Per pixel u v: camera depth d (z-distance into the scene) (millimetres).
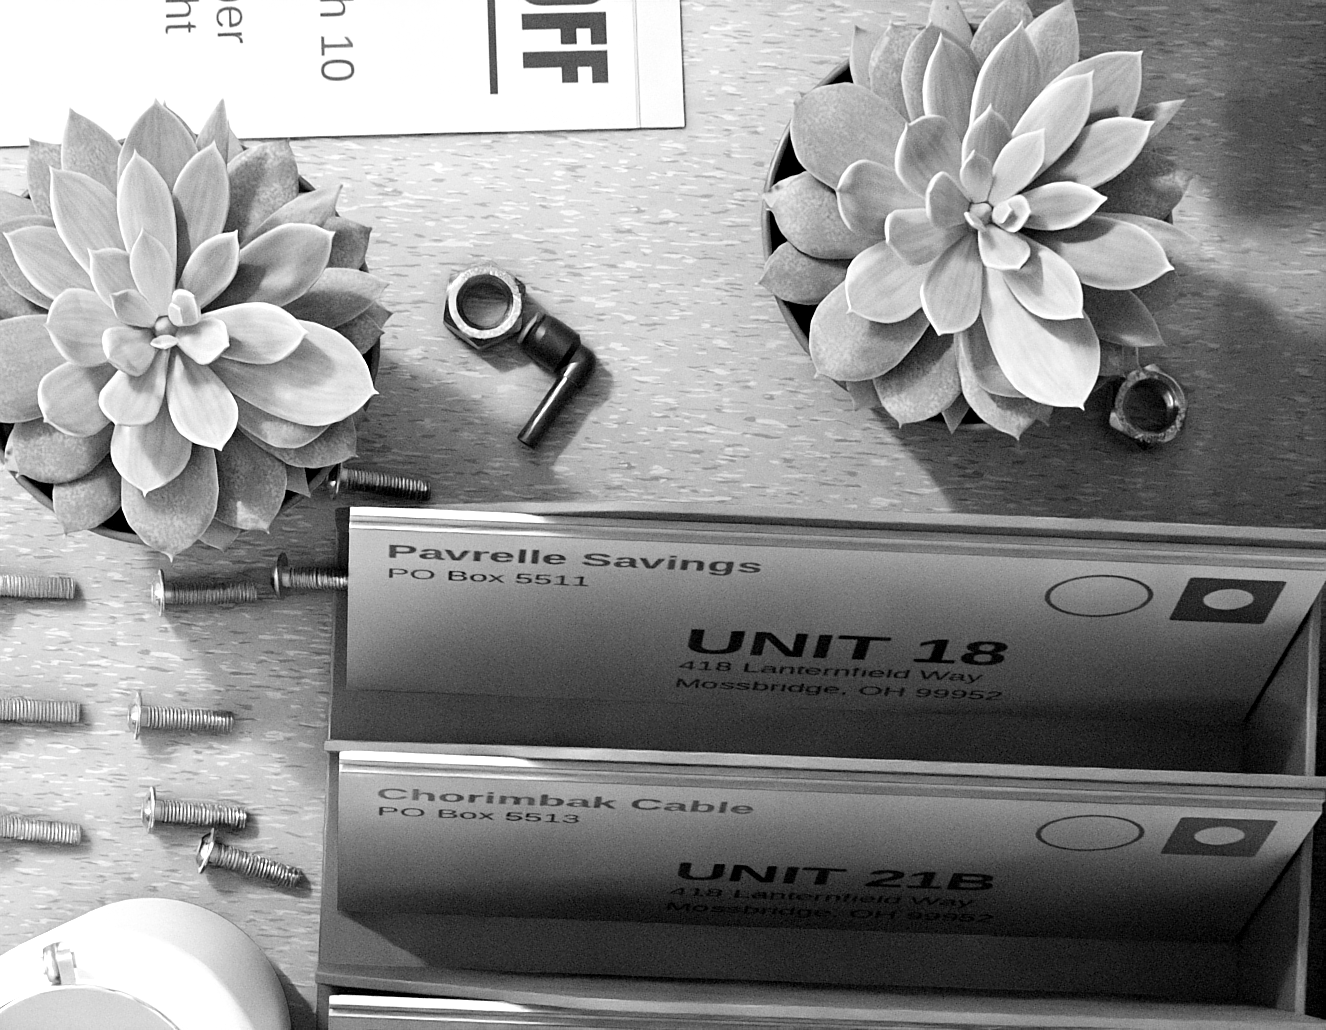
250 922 1060
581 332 1065
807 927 1052
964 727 1056
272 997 972
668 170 1067
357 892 1039
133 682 1062
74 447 974
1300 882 983
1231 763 1055
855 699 1048
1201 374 1065
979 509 1064
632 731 1055
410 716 1056
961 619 995
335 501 1064
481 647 1024
